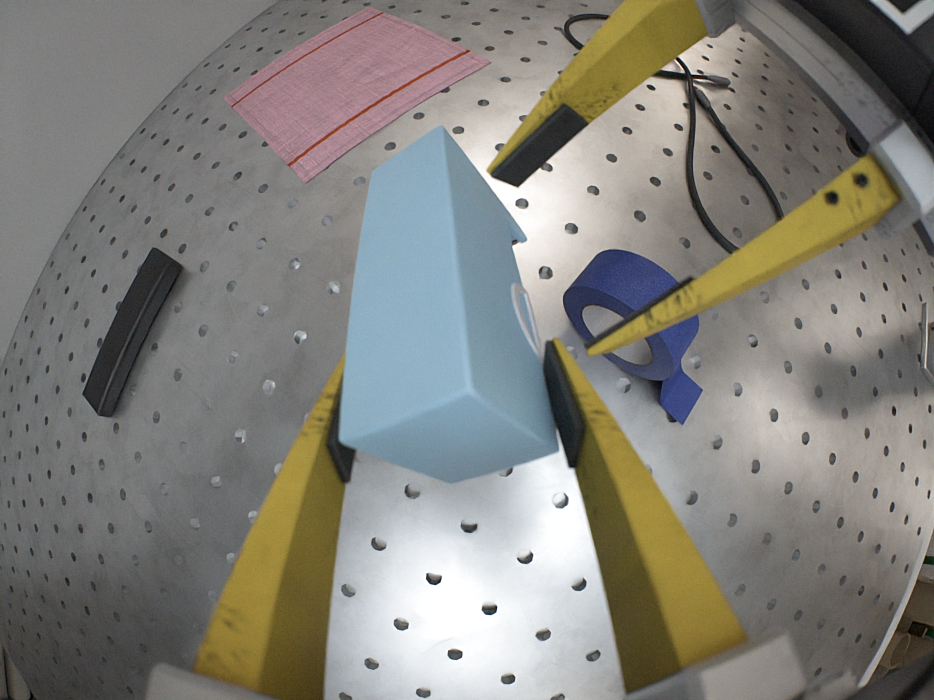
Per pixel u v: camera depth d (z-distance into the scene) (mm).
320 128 386
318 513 68
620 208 344
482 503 287
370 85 400
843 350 298
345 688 246
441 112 383
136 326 317
